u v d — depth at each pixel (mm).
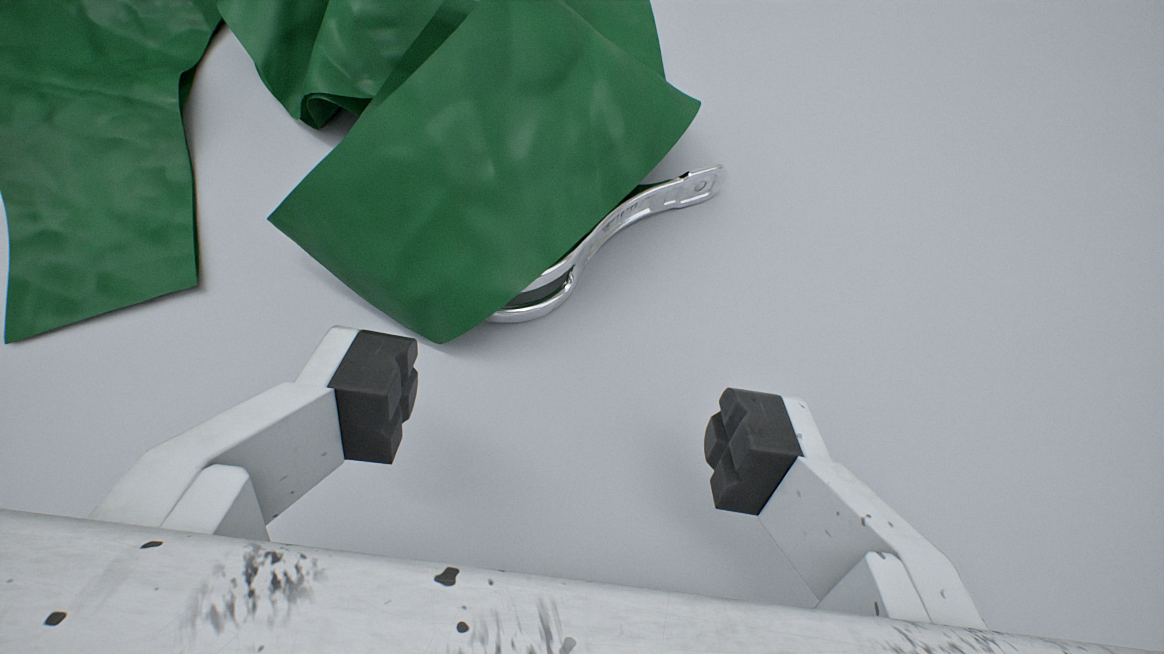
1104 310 172
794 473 90
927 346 163
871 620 60
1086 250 183
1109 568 136
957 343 164
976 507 142
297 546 56
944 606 70
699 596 59
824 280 173
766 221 184
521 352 158
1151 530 141
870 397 155
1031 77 224
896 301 171
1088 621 130
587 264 173
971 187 194
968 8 245
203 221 176
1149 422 155
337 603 51
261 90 205
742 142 201
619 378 155
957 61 227
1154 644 128
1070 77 225
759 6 240
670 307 167
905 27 236
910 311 169
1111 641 128
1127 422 154
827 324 166
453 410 149
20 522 52
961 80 221
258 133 194
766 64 222
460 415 149
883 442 149
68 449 141
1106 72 227
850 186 192
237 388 150
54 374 150
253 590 50
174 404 147
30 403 146
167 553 52
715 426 107
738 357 160
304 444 83
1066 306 172
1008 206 191
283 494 84
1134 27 242
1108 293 175
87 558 50
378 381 86
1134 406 157
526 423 148
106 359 153
